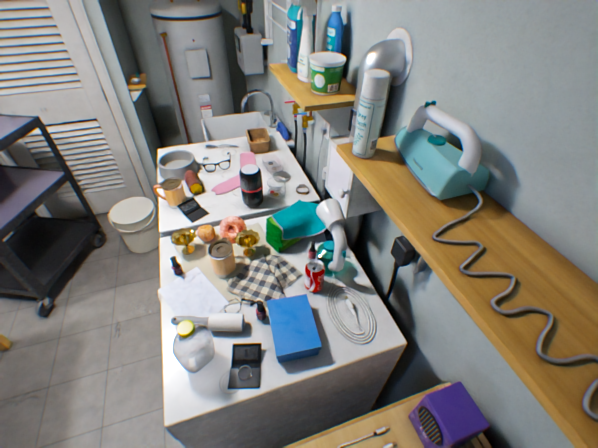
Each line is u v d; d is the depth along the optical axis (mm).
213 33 2425
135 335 1966
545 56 530
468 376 893
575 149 517
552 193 568
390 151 829
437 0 722
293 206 1251
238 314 951
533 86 560
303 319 931
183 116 2765
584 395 395
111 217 2269
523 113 588
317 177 1667
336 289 1080
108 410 1656
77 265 2361
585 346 443
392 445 830
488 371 813
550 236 587
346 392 1077
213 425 872
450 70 730
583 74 484
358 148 788
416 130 762
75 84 2100
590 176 504
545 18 518
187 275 1110
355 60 1124
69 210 2660
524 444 747
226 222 1199
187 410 800
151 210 2331
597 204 503
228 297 1048
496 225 626
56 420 1616
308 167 1895
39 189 1954
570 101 509
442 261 555
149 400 1697
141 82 2284
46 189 1942
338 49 1125
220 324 929
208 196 1439
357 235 1324
